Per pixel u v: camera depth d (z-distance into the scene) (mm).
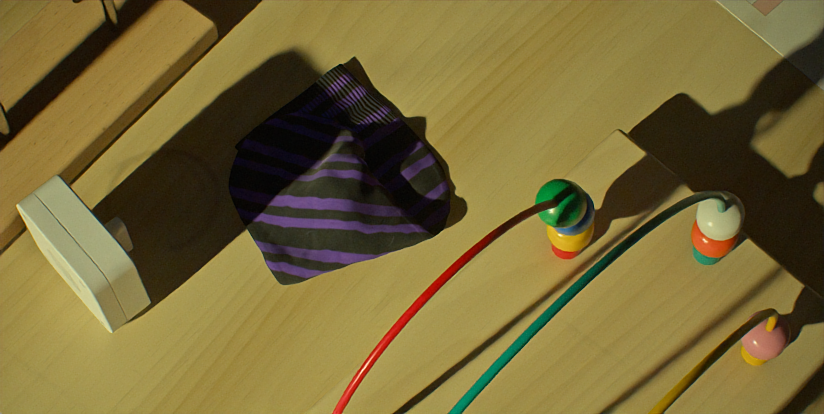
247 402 741
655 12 850
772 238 781
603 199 768
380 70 832
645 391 719
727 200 702
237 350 754
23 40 823
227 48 840
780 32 842
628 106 820
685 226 761
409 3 854
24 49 820
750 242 756
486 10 851
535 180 799
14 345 755
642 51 837
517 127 814
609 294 743
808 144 808
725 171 800
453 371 725
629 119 816
